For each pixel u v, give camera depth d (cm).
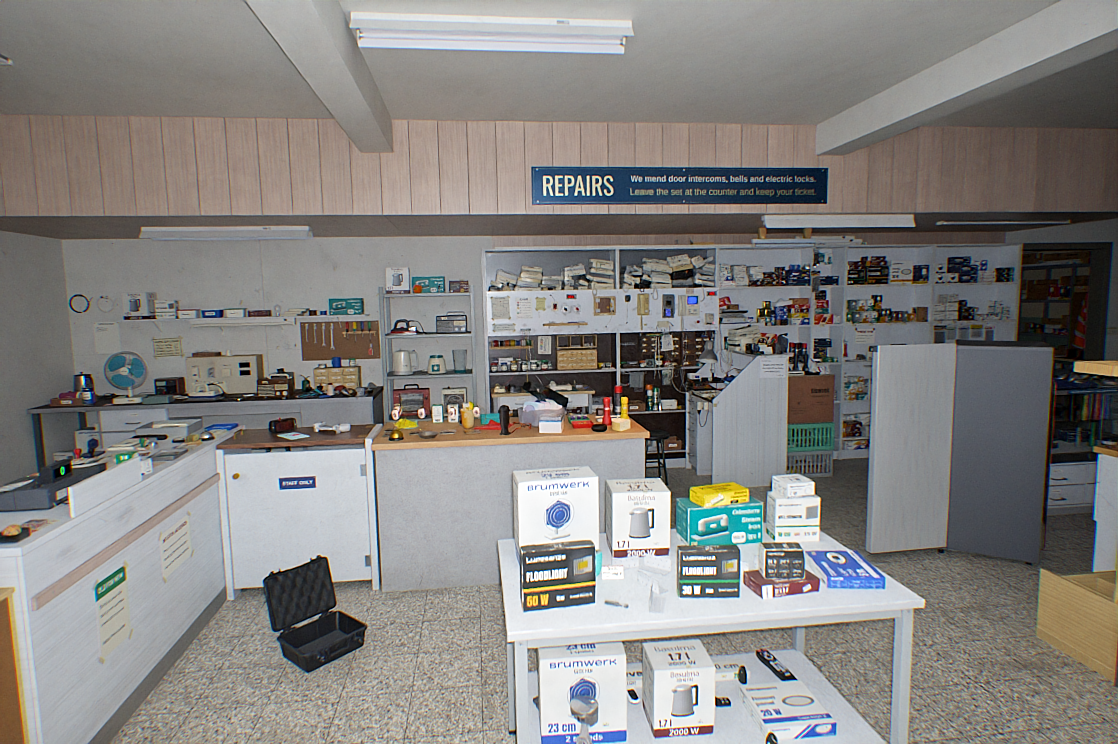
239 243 575.0
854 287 648.1
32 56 311.6
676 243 622.2
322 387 565.7
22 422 502.3
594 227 545.5
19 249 505.2
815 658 292.6
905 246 629.0
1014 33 296.1
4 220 431.6
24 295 509.2
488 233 577.8
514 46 293.0
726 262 629.4
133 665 263.8
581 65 338.2
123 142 413.4
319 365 582.0
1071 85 387.7
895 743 196.0
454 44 289.7
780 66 345.5
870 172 475.6
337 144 429.0
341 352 594.4
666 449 620.4
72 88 358.1
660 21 286.1
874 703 259.7
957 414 394.8
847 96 400.6
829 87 382.4
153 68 330.5
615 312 592.2
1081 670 279.4
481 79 356.7
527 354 615.5
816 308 623.1
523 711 179.4
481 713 258.3
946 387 393.0
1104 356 691.9
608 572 207.3
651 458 621.6
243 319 561.9
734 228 576.3
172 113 408.3
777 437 553.8
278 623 302.7
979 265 650.9
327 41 247.0
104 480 247.6
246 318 559.6
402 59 324.9
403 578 368.3
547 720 203.2
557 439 367.4
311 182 429.6
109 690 246.4
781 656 252.7
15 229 480.9
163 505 293.2
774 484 240.0
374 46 286.8
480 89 373.5
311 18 226.8
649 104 409.2
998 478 386.9
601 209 454.7
